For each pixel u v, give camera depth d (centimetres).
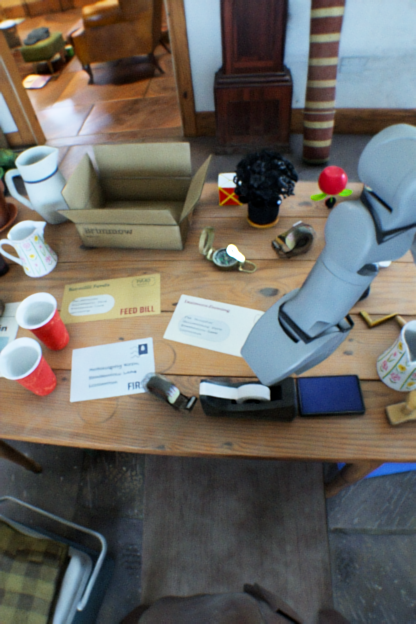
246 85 198.1
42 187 87.8
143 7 280.3
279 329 48.2
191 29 196.6
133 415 66.9
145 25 292.4
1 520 95.5
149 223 81.8
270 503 82.4
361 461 58.9
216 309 77.2
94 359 74.1
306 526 78.6
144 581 76.1
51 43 347.0
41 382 66.7
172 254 87.4
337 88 215.2
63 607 84.2
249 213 87.7
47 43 343.3
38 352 67.0
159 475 89.0
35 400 70.7
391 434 59.2
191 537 80.3
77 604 90.6
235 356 71.0
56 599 82.2
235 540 78.9
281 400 59.3
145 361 72.6
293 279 79.3
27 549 87.7
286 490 83.5
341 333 46.0
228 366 70.0
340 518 117.3
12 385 73.2
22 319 69.9
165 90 304.9
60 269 89.4
